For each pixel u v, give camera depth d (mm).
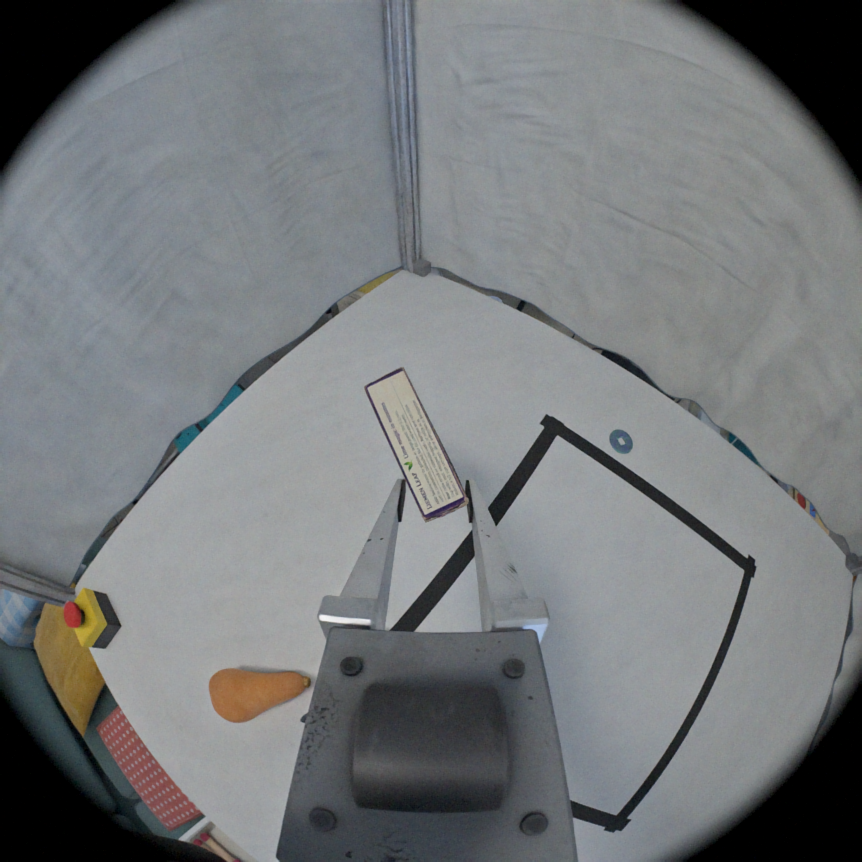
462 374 523
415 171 487
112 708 443
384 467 445
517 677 75
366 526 405
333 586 366
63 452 272
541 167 387
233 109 230
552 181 396
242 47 167
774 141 124
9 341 156
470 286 1138
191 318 391
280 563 379
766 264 242
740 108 130
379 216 554
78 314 239
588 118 278
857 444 233
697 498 402
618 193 335
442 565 379
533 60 246
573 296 521
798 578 302
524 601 107
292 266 476
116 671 268
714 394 446
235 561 377
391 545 155
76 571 336
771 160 145
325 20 197
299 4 155
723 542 362
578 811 195
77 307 233
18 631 378
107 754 340
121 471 376
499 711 55
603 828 170
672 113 196
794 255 206
